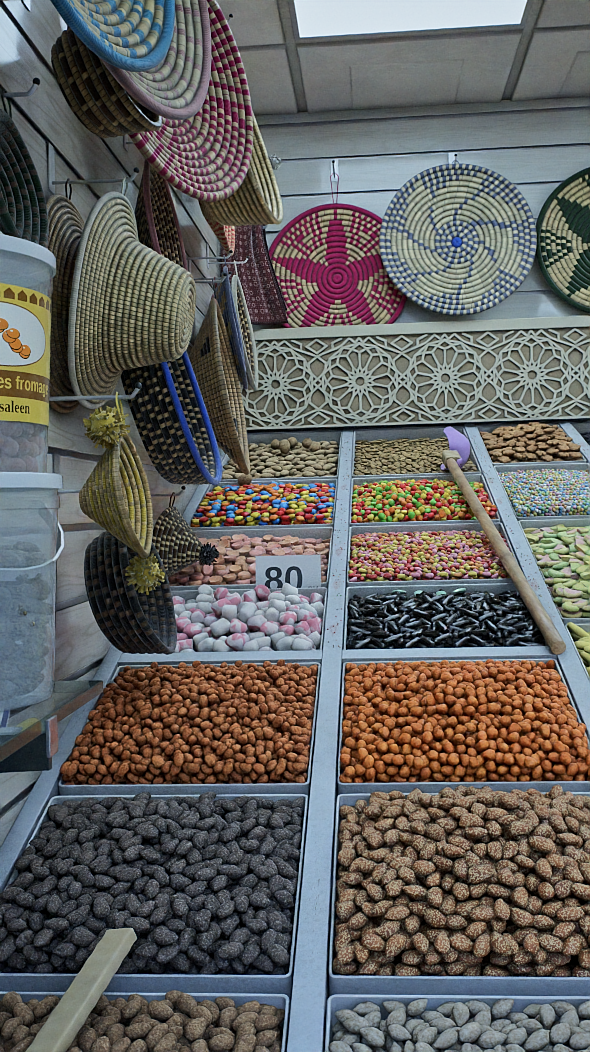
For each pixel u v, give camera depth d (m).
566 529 2.046
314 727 1.357
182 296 1.321
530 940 0.918
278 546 2.019
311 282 2.995
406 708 1.313
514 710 1.297
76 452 1.503
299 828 1.145
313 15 2.423
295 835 1.131
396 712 1.323
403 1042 0.869
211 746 1.264
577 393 2.880
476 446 2.696
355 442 2.913
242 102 1.827
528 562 1.878
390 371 2.918
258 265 2.910
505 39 2.556
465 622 1.628
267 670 1.497
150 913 0.986
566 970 0.925
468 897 0.994
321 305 2.988
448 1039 0.828
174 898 1.005
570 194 2.912
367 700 1.368
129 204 1.385
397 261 2.891
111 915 0.987
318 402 2.936
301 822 1.189
